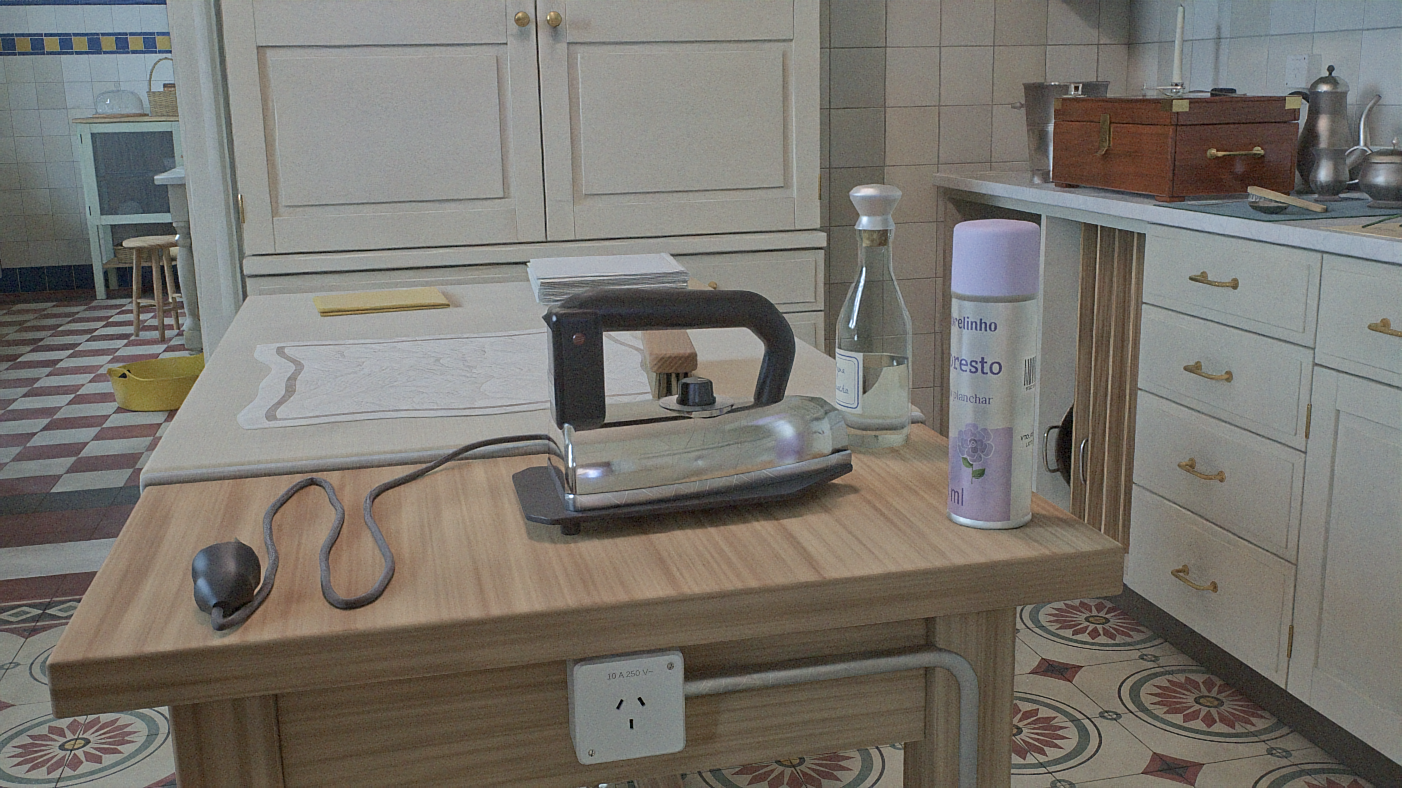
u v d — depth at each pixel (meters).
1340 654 2.109
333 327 1.680
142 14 7.749
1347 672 2.105
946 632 0.913
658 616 0.805
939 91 3.494
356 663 0.767
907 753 0.983
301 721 0.834
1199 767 2.225
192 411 1.250
